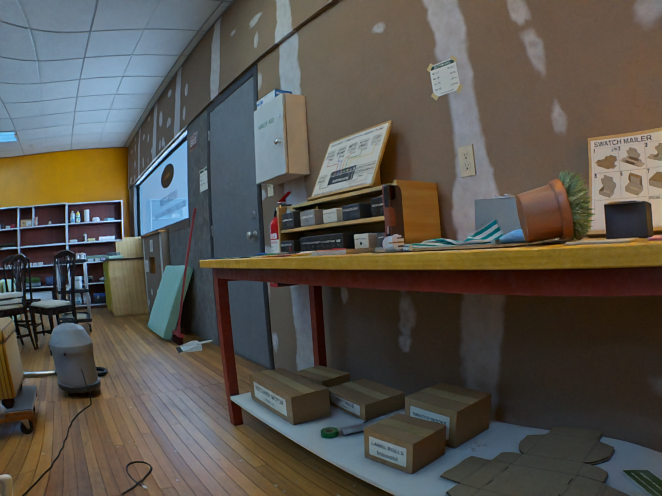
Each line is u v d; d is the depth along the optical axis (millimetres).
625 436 927
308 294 2437
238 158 3128
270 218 2755
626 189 863
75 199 6869
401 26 1681
